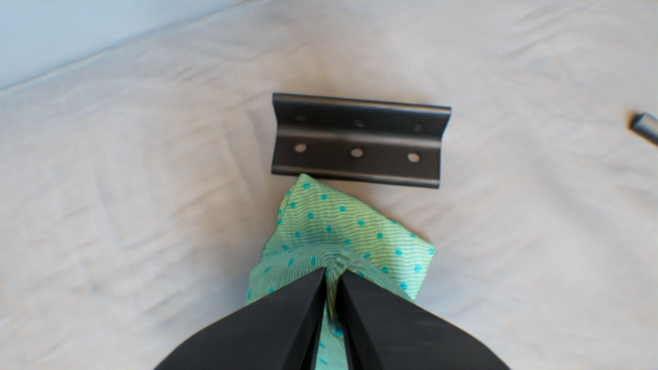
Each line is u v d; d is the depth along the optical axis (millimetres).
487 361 76
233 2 445
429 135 321
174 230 315
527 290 295
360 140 327
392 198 319
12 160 337
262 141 337
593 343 282
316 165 322
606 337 283
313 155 324
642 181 318
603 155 327
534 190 313
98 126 346
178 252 310
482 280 298
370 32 370
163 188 326
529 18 371
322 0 383
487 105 344
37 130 346
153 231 315
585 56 357
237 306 296
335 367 169
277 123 328
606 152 328
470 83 351
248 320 95
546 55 358
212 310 295
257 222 316
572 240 301
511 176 320
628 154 327
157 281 303
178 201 323
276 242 293
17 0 354
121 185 328
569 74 352
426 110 298
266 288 179
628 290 293
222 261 307
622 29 366
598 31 365
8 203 325
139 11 410
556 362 279
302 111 311
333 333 134
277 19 377
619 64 354
